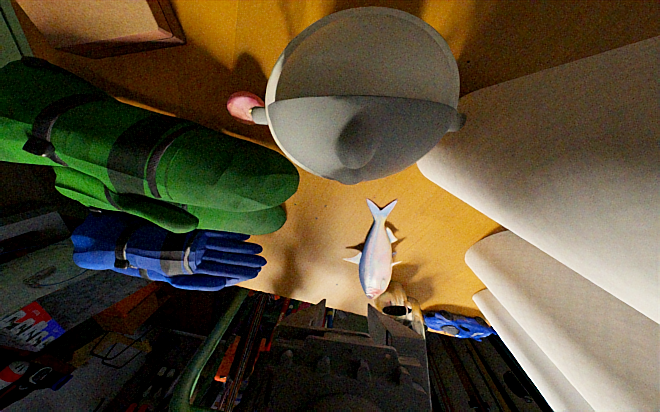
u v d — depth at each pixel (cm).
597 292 14.9
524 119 7.8
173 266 24.0
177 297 211.4
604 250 5.2
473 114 11.4
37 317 66.3
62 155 14.0
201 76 16.9
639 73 5.3
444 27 13.5
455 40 13.9
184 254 23.7
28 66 14.7
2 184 129.8
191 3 14.1
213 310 222.8
